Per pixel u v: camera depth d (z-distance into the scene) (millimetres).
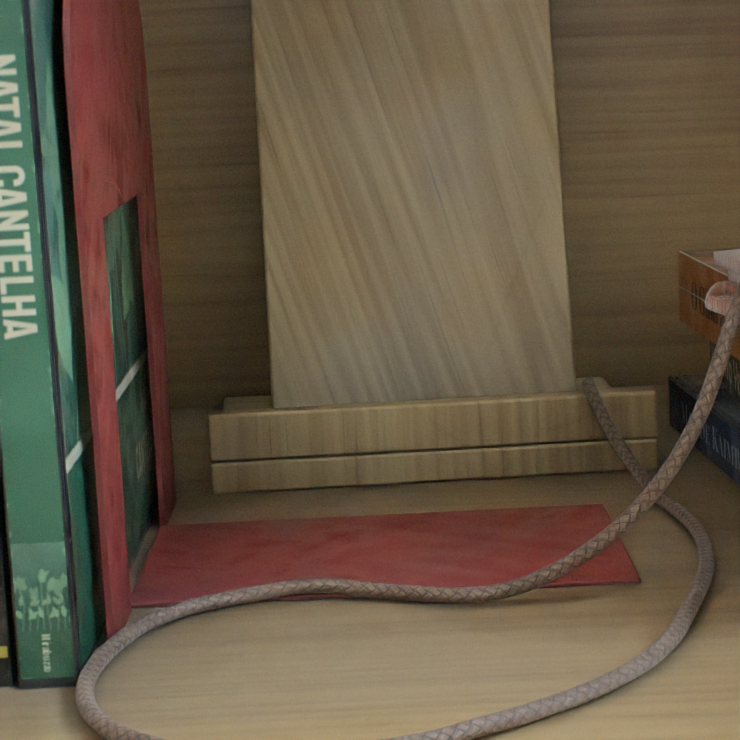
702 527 412
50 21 343
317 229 515
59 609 337
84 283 347
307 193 516
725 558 400
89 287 349
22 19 320
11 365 330
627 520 371
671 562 399
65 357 341
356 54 521
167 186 583
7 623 339
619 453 461
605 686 319
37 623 337
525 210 517
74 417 347
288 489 478
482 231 516
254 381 594
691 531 413
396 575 395
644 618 362
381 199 517
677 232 587
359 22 522
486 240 516
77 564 343
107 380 366
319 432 476
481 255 516
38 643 338
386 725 313
